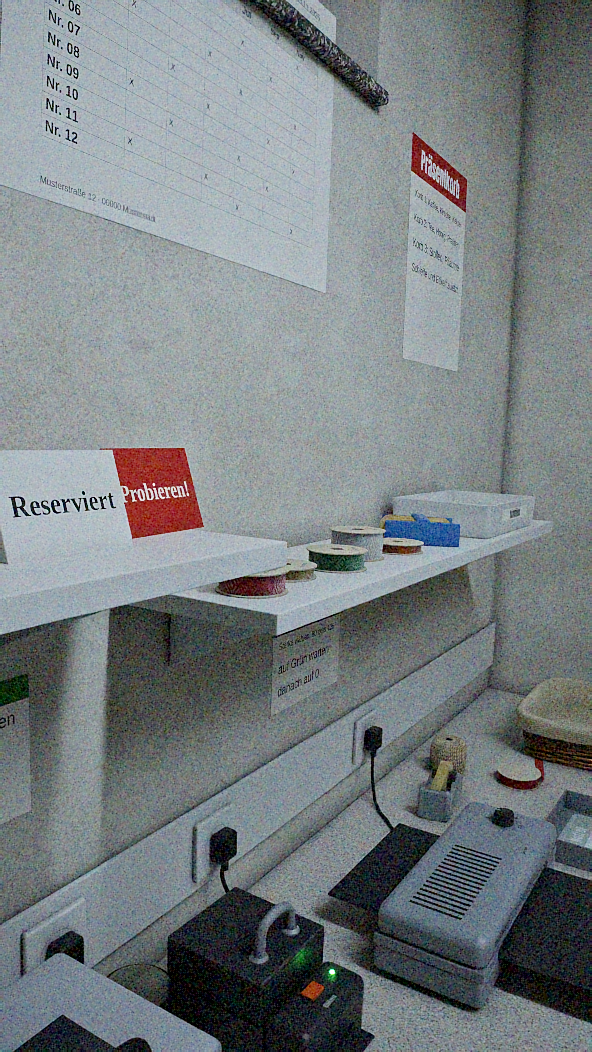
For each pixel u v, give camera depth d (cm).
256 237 101.7
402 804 143.7
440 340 159.9
